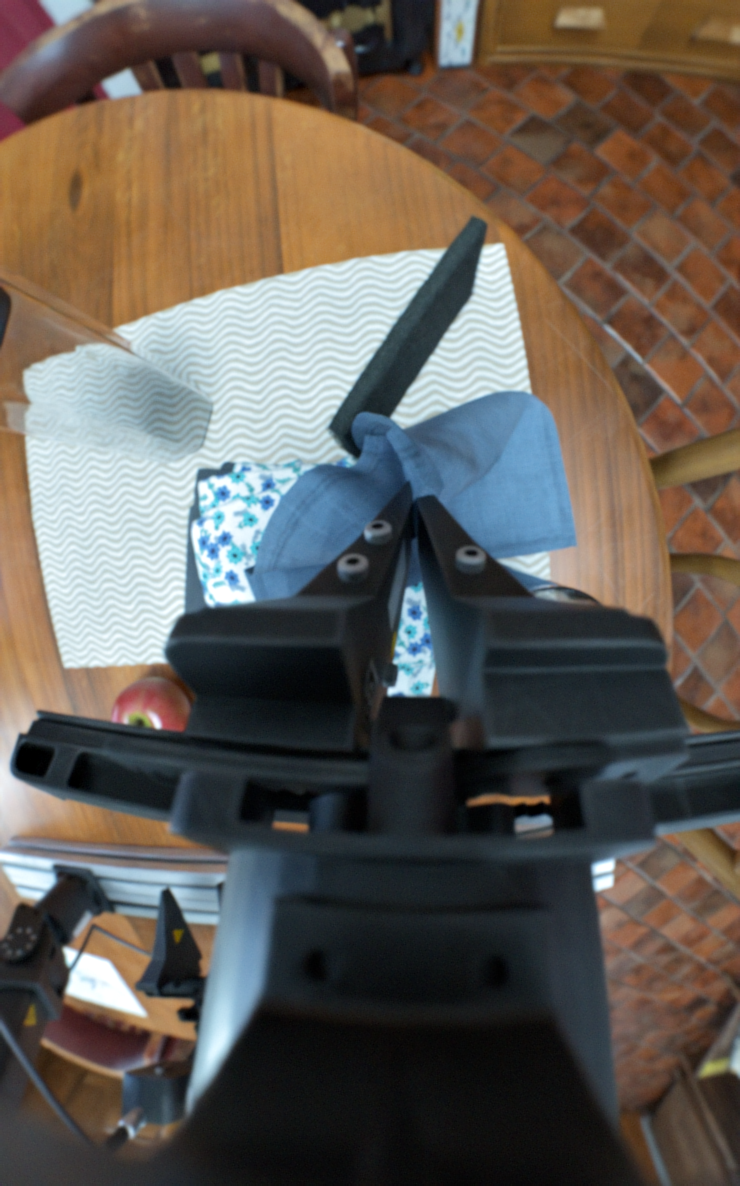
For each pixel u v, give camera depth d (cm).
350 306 27.5
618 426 27.7
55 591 33.8
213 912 35.5
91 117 24.5
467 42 68.1
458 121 81.4
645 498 28.5
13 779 39.6
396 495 11.1
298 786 5.6
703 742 6.4
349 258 26.8
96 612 33.8
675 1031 141.3
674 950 128.3
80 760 6.7
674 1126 132.0
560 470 28.6
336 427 21.0
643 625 5.0
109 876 35.6
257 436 29.9
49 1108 153.4
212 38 24.2
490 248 25.7
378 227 26.1
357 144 24.5
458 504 29.6
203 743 6.3
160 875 34.5
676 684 107.4
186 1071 16.0
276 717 6.3
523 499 29.2
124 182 26.0
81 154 25.4
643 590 29.8
